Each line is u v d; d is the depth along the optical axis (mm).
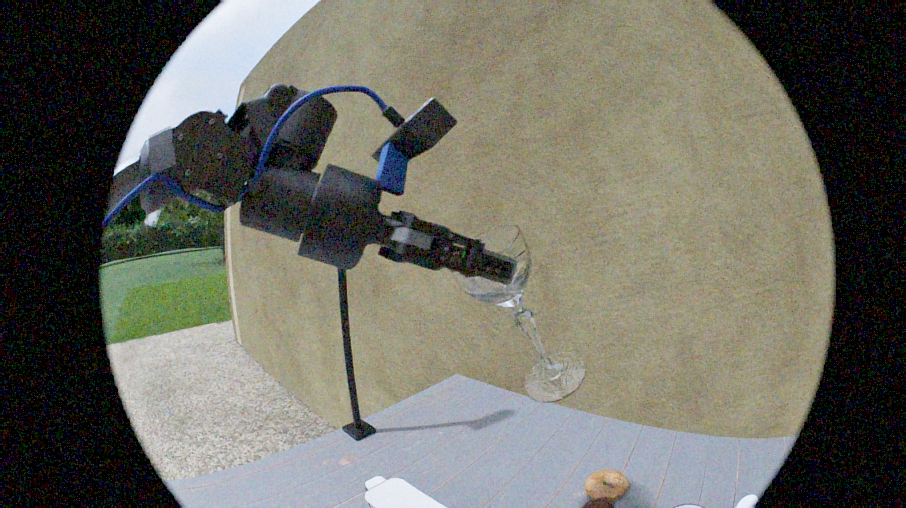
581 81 781
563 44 783
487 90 955
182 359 2295
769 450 404
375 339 1418
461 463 617
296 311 1876
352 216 219
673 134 666
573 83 795
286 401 2026
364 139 1319
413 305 1250
